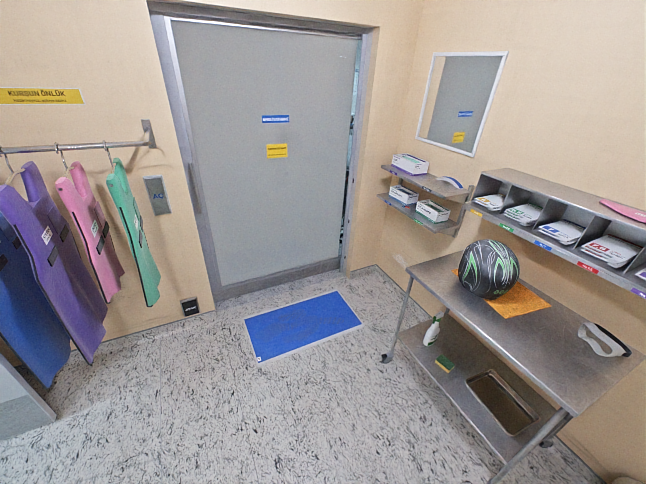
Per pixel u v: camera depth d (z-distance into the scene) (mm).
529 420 1468
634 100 1082
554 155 1349
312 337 2236
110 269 1383
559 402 1007
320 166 2311
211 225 2145
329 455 1568
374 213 2568
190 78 1638
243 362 2028
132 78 1370
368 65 1944
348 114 2192
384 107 2068
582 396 1013
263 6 1457
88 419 1664
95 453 1525
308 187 2360
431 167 2032
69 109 1325
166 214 1758
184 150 1789
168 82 1584
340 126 2213
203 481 1445
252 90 1813
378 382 1947
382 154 2274
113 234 1680
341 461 1547
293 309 2482
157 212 1704
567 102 1264
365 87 2022
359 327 2351
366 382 1943
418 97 2010
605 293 1281
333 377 1963
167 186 1681
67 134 1366
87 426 1633
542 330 1269
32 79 1226
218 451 1559
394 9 1755
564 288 1425
